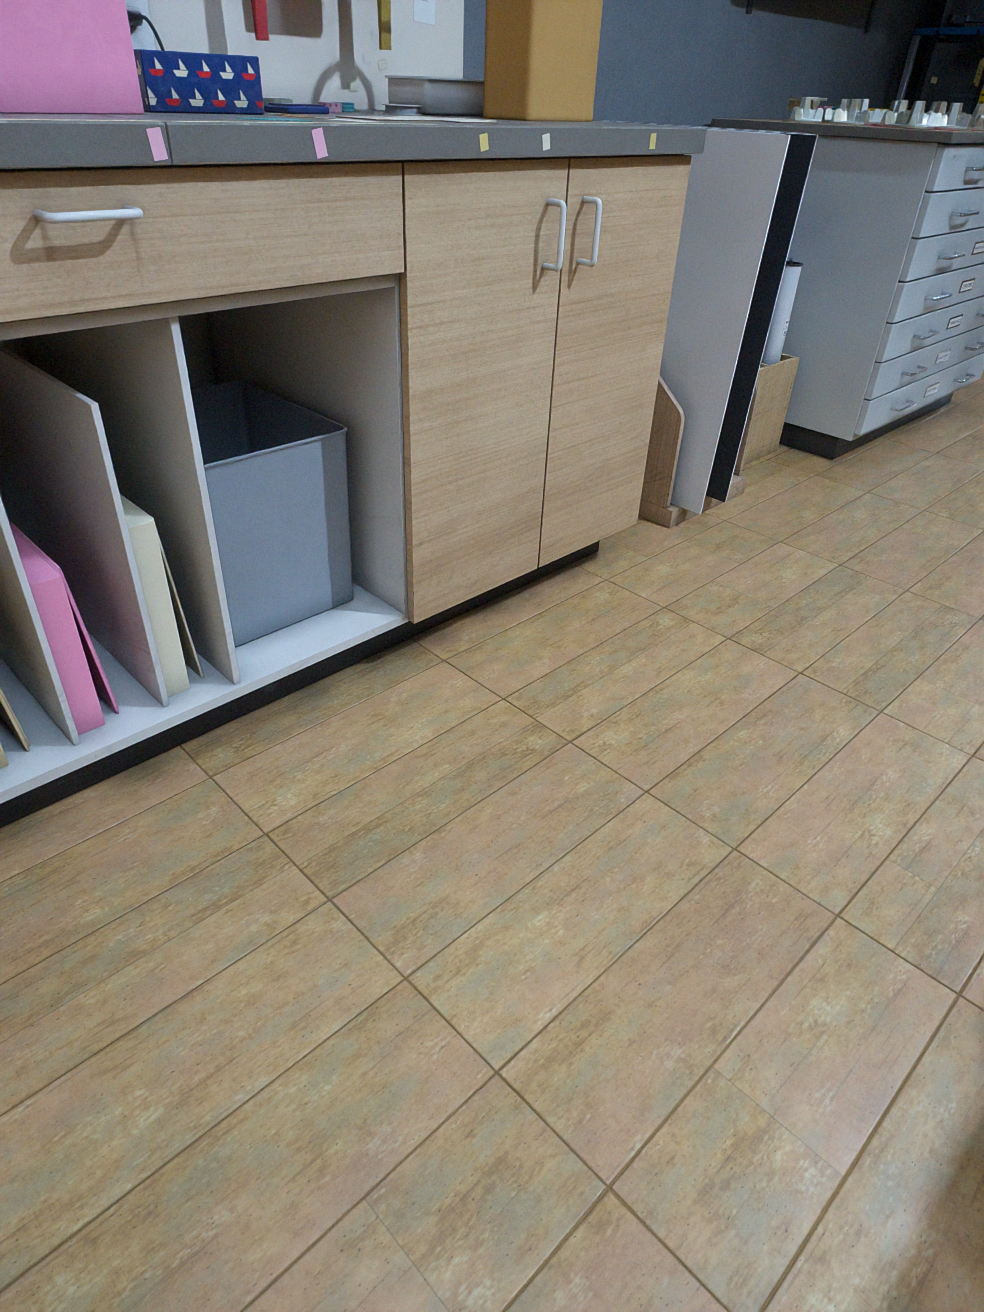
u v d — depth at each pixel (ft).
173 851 3.975
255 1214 2.712
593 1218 2.738
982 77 9.685
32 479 4.438
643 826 4.223
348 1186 2.791
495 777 4.485
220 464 4.135
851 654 5.622
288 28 5.069
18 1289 2.522
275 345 5.012
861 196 7.522
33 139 2.672
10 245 2.807
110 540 3.853
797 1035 3.303
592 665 5.403
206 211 3.203
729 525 7.271
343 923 3.668
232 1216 2.705
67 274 2.964
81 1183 2.770
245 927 3.633
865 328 7.923
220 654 4.422
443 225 3.993
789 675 5.389
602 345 5.214
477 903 3.785
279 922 3.661
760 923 3.748
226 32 4.843
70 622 3.780
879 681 5.368
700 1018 3.349
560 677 5.279
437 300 4.162
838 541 7.082
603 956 3.575
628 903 3.815
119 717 4.189
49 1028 3.217
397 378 4.284
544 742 4.742
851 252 7.759
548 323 4.789
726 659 5.518
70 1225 2.668
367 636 4.957
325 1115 2.981
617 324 5.228
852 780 4.568
